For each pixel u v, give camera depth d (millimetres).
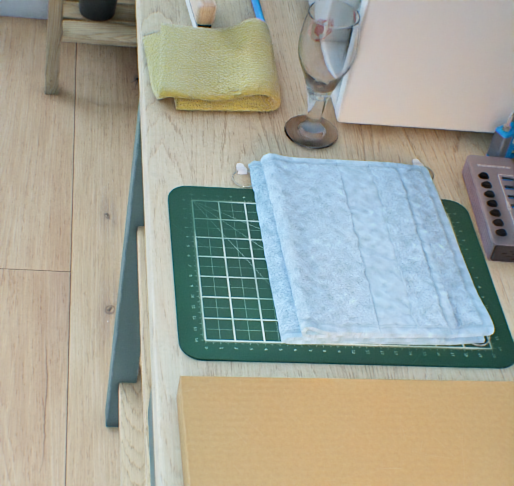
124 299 1822
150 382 1508
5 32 2852
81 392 2081
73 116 2654
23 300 2220
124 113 2692
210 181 1142
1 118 2608
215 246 1072
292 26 1372
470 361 1016
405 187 1153
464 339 1026
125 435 1878
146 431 1451
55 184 2475
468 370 1012
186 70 1234
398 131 1252
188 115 1215
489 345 1034
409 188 1154
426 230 1119
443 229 1127
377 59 1174
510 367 1022
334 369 988
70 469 1959
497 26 1160
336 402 928
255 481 860
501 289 1094
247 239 1085
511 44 1177
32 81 2725
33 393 2063
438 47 1171
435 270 1071
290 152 1196
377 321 1011
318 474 874
